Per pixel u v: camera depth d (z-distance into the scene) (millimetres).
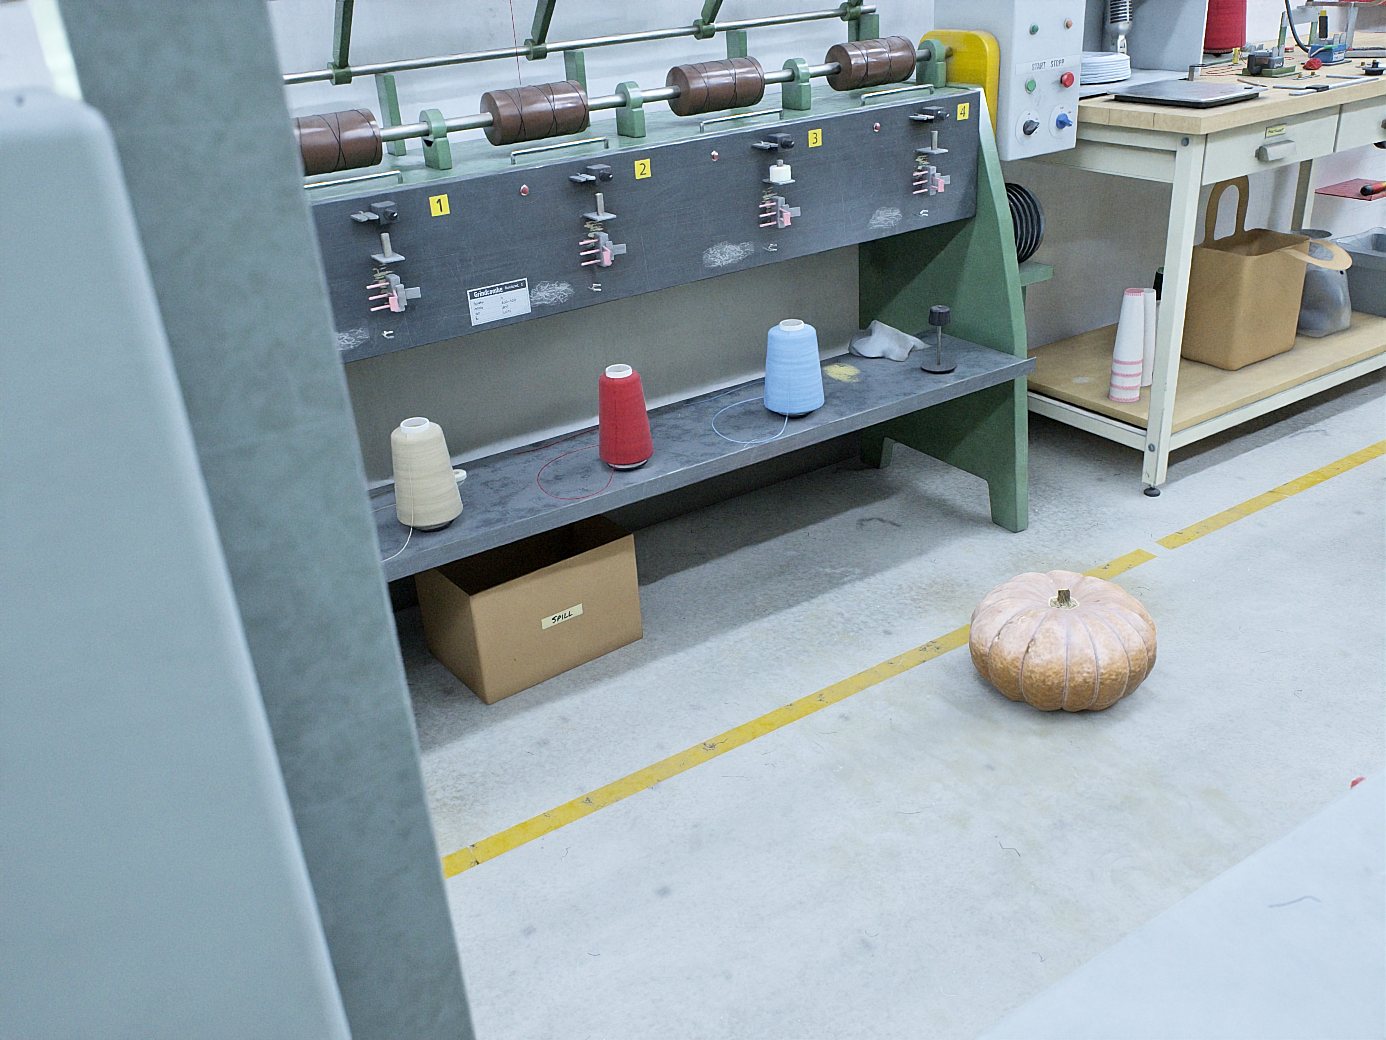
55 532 245
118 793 271
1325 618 2394
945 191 2536
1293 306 3208
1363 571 2545
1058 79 2594
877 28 2679
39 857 267
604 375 2151
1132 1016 512
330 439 325
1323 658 2272
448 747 2197
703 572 2725
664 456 2258
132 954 287
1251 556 2632
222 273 296
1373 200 4188
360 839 374
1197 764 2021
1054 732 2123
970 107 2495
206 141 284
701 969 1695
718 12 2595
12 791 258
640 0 2491
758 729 2185
